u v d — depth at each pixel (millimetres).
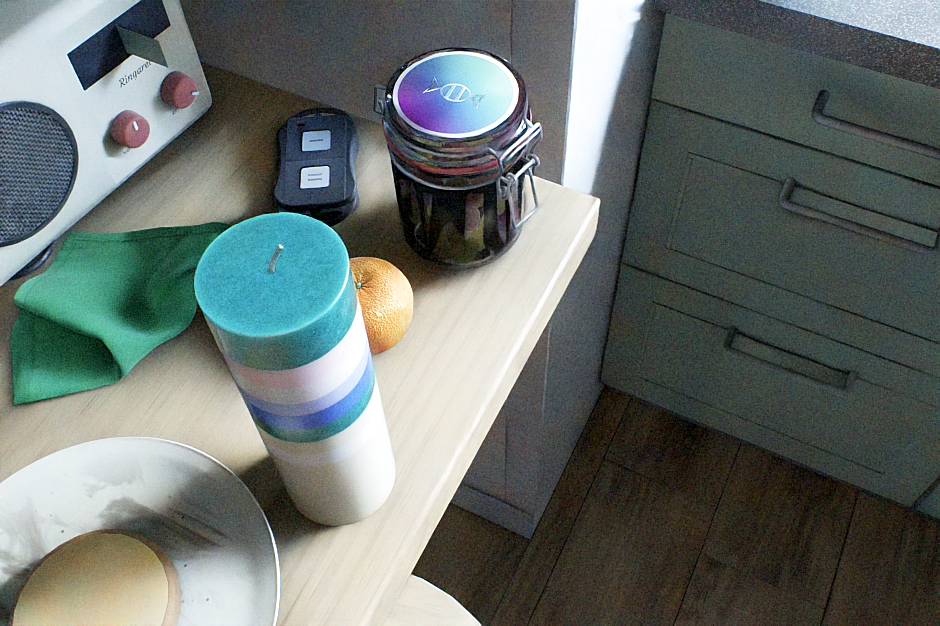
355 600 496
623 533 1467
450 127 523
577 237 637
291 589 501
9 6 559
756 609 1393
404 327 571
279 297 367
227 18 827
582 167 834
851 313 1093
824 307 1106
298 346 368
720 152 997
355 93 824
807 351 1187
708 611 1393
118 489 527
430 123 526
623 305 1296
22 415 568
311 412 411
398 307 558
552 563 1443
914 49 762
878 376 1160
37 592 483
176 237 613
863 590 1405
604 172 934
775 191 1004
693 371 1341
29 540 513
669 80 955
